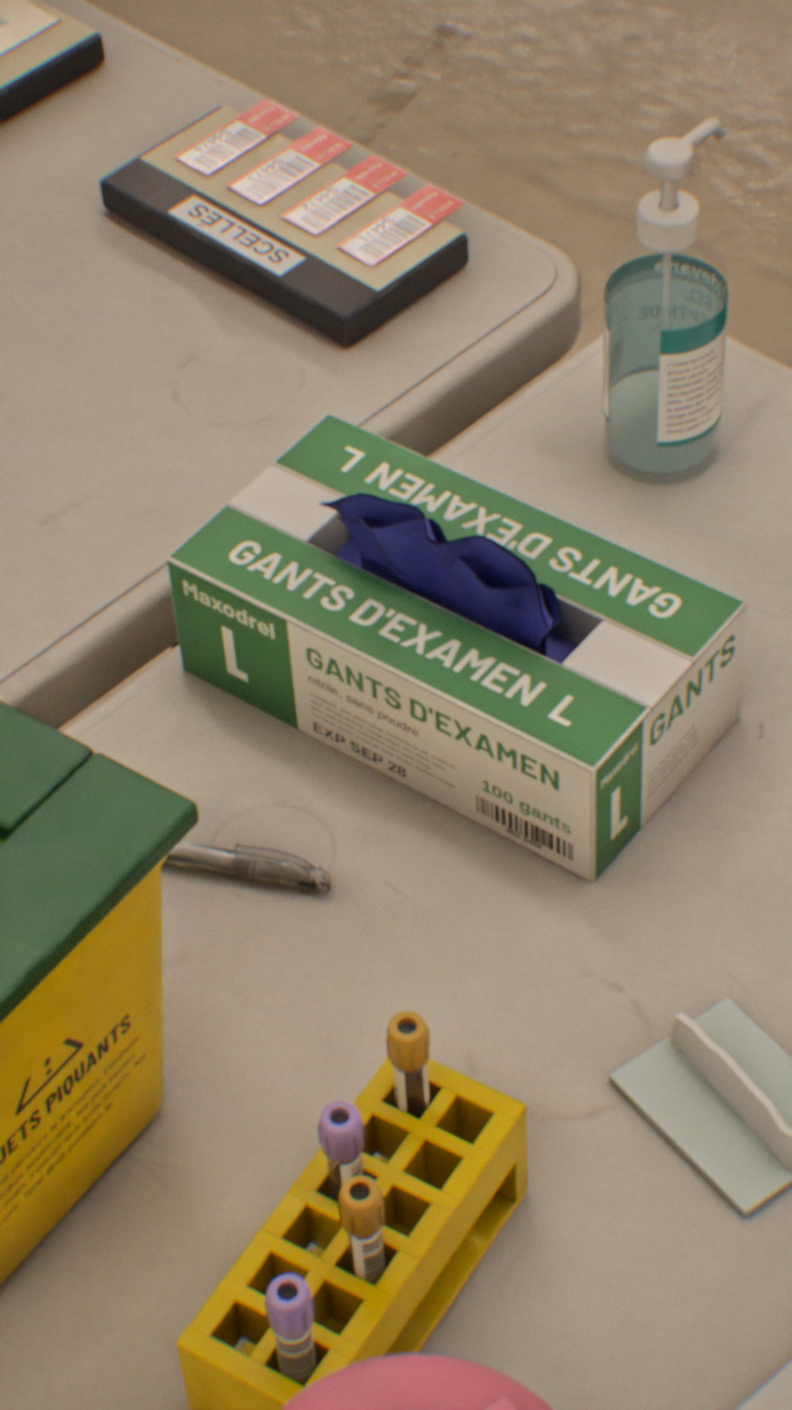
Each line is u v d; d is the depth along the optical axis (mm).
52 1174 1079
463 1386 862
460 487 1297
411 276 1500
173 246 1556
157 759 1287
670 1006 1173
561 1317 1071
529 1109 1139
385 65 3001
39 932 985
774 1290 1075
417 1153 1058
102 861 1007
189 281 1540
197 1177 1124
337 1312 1032
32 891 998
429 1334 1065
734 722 1286
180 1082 1157
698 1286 1077
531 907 1214
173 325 1513
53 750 1047
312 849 1244
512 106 2936
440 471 1305
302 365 1484
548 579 1250
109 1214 1113
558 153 2873
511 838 1239
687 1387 1047
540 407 1450
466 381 1480
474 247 1549
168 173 1575
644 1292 1077
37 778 1037
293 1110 1144
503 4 3074
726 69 2965
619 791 1201
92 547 1391
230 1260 1096
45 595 1368
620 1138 1127
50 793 1034
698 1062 1140
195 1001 1187
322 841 1247
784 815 1244
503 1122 1063
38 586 1373
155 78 1682
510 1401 852
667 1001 1175
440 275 1520
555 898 1217
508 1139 1064
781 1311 1068
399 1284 1015
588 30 3030
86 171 1618
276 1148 1132
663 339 1333
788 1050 1154
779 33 3008
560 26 3038
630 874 1225
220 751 1289
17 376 1489
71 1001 1022
